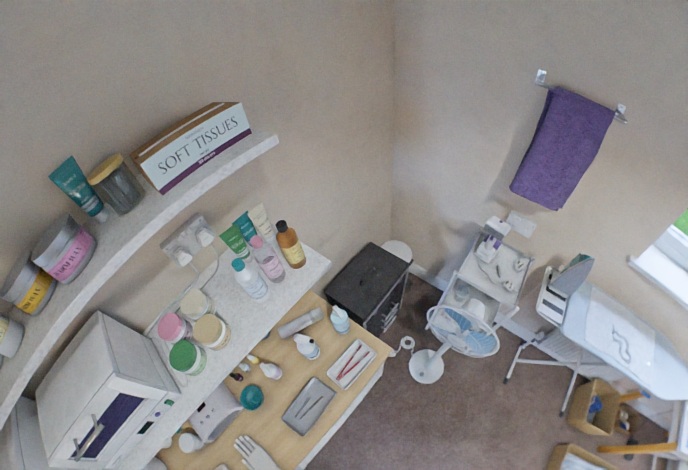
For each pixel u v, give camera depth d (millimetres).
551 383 1392
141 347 472
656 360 621
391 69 906
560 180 673
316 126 788
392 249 1729
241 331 582
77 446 221
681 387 501
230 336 561
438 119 992
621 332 744
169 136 331
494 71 679
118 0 171
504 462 1147
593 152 534
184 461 673
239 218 628
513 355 1565
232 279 678
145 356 458
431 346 1684
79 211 327
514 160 889
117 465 335
